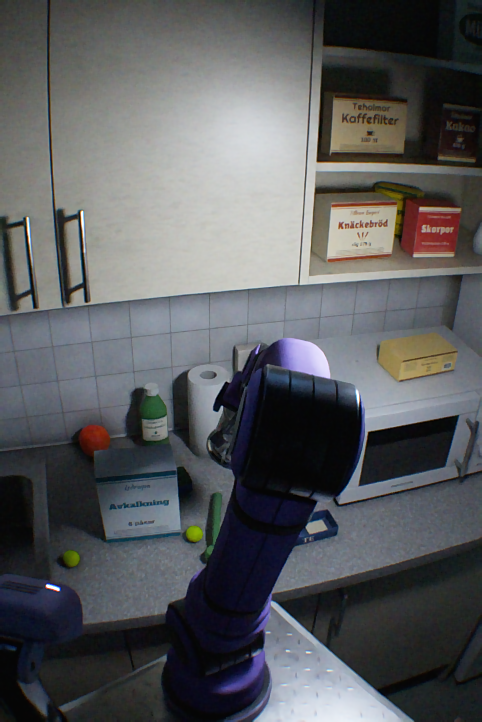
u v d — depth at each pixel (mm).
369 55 995
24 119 880
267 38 924
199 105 956
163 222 1047
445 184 1504
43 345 1441
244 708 876
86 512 1379
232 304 1538
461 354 1551
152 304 1474
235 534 586
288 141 1033
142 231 1044
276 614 1103
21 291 1030
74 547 1278
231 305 1539
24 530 1526
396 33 1256
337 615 1392
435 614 1553
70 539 1299
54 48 833
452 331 1755
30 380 1477
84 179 965
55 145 920
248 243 1114
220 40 905
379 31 1244
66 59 850
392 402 1348
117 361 1524
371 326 1697
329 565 1270
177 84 927
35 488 1433
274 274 1162
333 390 512
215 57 919
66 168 946
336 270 1218
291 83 978
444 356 1437
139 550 1287
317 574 1247
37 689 442
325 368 640
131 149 963
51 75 856
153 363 1558
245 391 524
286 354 626
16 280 1017
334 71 1273
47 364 1470
